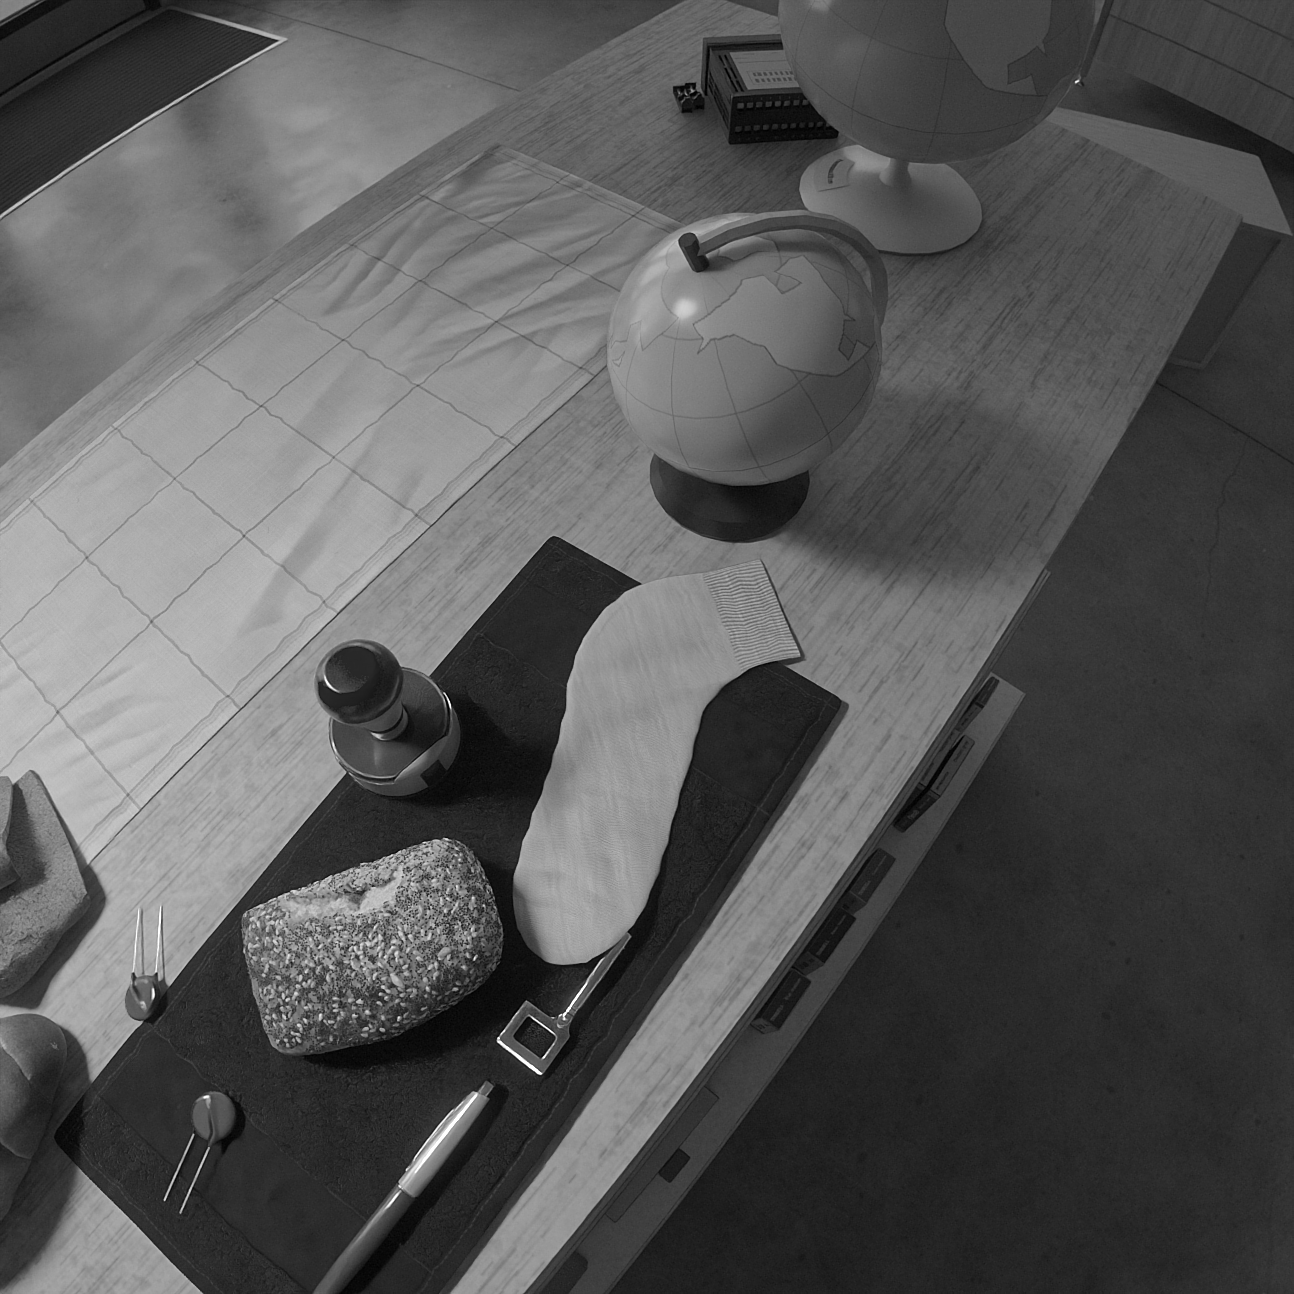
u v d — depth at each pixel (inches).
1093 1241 41.88
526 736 16.44
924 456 19.65
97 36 106.02
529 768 16.15
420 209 24.08
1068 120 63.29
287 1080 13.58
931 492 19.18
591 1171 13.13
